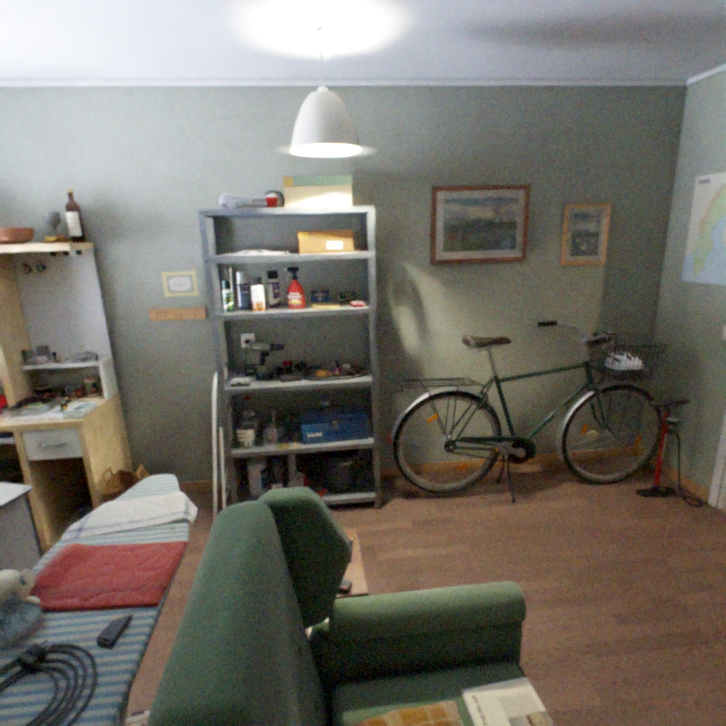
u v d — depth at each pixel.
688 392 3.009
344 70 2.520
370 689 1.289
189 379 3.021
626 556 2.450
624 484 3.139
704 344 2.863
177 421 3.086
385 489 3.173
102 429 2.706
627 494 3.020
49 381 2.879
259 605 0.873
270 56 2.294
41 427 2.467
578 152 2.910
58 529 2.764
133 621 0.992
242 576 0.907
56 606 1.030
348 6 1.820
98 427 2.659
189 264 2.837
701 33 2.178
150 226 2.758
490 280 3.063
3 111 2.530
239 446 2.800
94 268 2.737
